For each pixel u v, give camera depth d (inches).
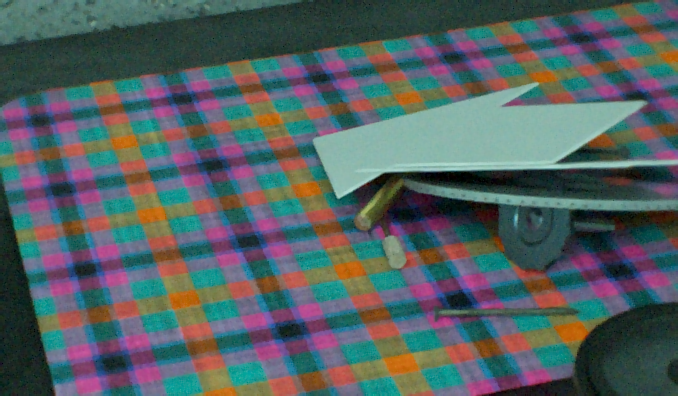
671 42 31.68
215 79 30.93
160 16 33.51
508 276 25.33
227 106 30.05
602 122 25.75
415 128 27.96
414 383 23.22
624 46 31.60
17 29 32.85
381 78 30.78
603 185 25.75
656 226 26.38
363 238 26.32
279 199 27.36
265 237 26.42
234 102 30.16
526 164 24.68
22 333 24.59
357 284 25.26
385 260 25.78
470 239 26.21
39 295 25.25
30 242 26.48
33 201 27.51
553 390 23.14
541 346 23.85
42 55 32.12
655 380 19.08
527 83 30.47
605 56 31.28
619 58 31.19
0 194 27.88
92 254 26.14
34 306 25.02
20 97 30.54
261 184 27.76
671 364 19.38
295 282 25.35
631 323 19.86
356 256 25.90
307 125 29.39
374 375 23.39
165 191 27.66
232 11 33.87
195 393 23.16
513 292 24.98
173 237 26.49
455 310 24.35
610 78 30.54
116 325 24.55
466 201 27.15
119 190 27.73
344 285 25.25
